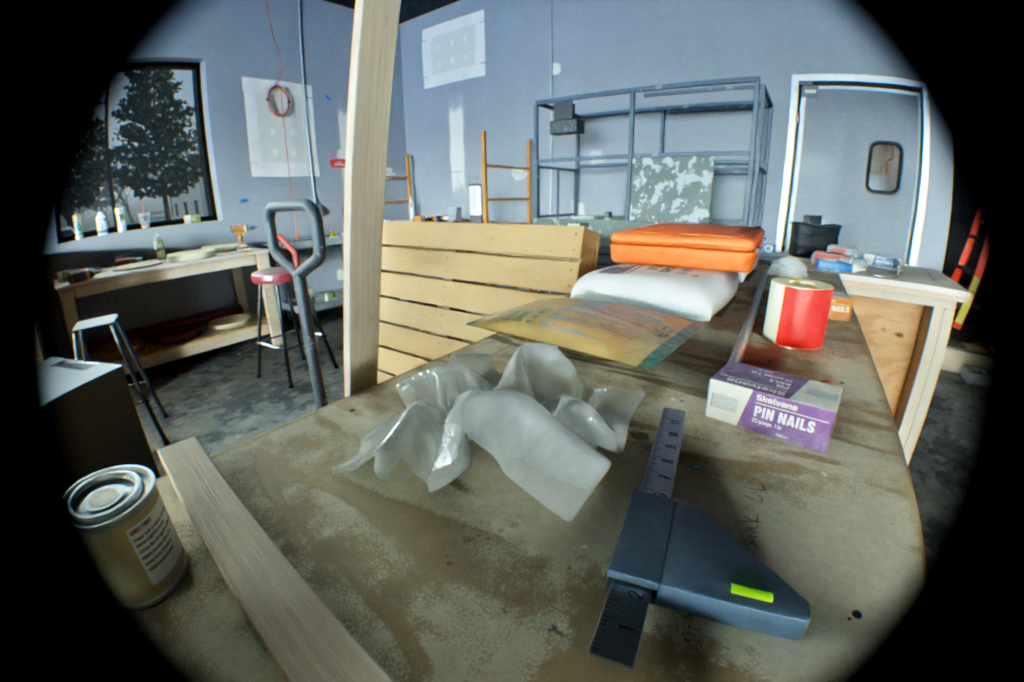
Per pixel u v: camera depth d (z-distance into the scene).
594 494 0.349
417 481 0.369
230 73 3.370
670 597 0.239
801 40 2.652
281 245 3.647
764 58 2.836
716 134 3.198
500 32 4.006
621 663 0.202
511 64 4.043
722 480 0.360
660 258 0.996
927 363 1.287
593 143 3.806
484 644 0.225
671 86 2.594
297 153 4.069
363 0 0.345
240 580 0.239
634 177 2.920
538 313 0.692
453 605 0.250
